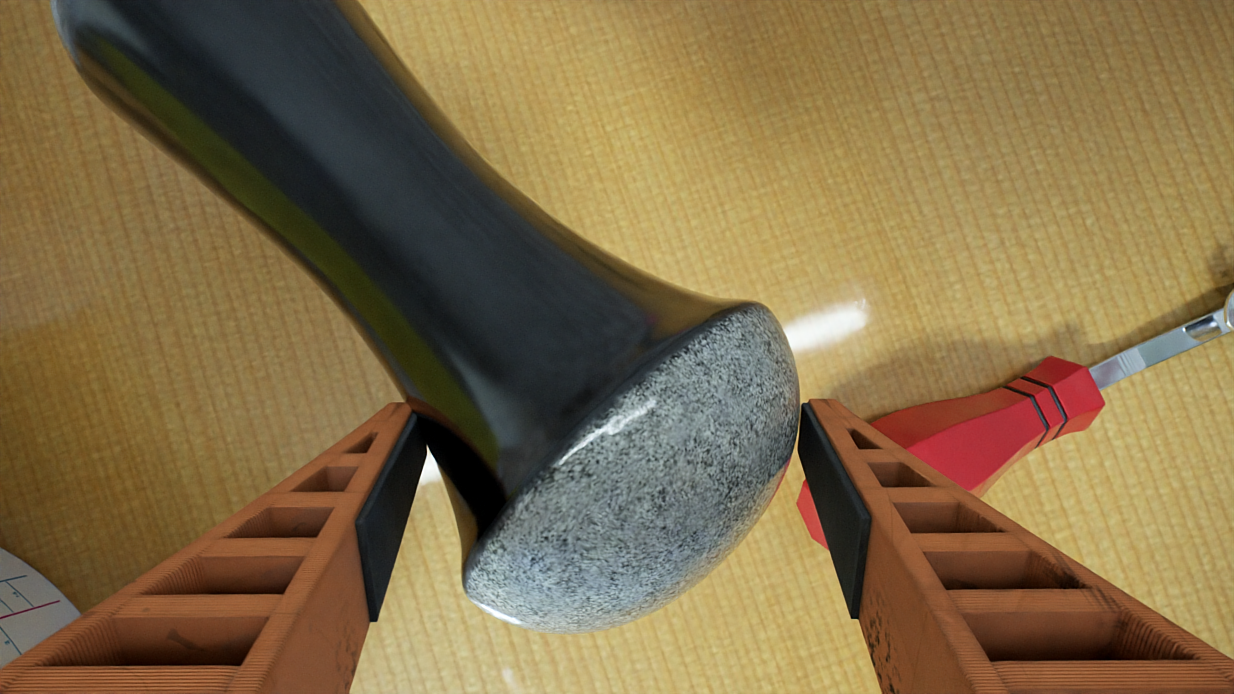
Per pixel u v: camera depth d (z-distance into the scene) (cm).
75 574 27.9
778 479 12.0
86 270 28.8
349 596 9.7
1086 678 7.2
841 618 28.7
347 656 9.6
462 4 30.2
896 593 9.0
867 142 30.3
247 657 7.6
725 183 30.0
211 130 13.7
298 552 9.2
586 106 30.1
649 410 10.2
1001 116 30.6
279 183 13.4
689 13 30.5
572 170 29.8
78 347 28.6
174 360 28.7
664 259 29.6
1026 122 30.6
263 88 13.4
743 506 11.2
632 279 12.2
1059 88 30.8
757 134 30.2
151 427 28.4
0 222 28.9
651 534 10.4
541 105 30.0
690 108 30.2
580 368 10.8
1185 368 30.0
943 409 26.6
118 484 28.2
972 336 29.8
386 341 12.7
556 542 10.3
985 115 30.6
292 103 13.3
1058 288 30.1
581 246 12.7
